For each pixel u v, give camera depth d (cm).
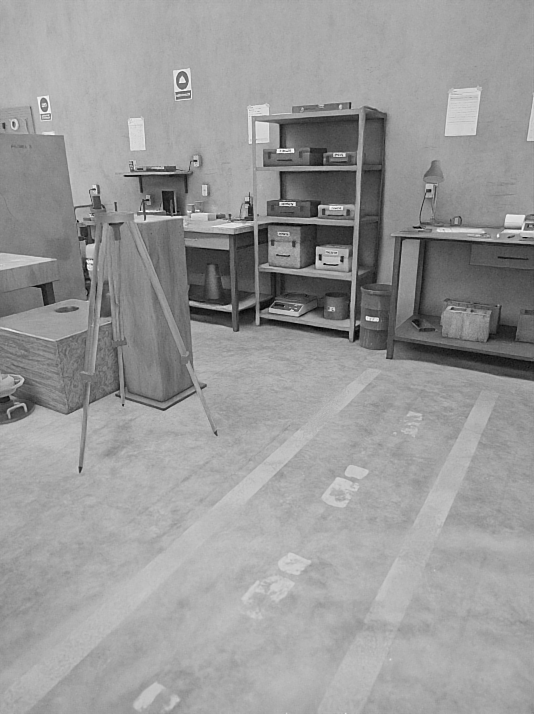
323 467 232.7
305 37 384.1
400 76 358.1
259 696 132.0
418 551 181.1
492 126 338.2
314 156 376.8
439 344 337.0
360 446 249.5
